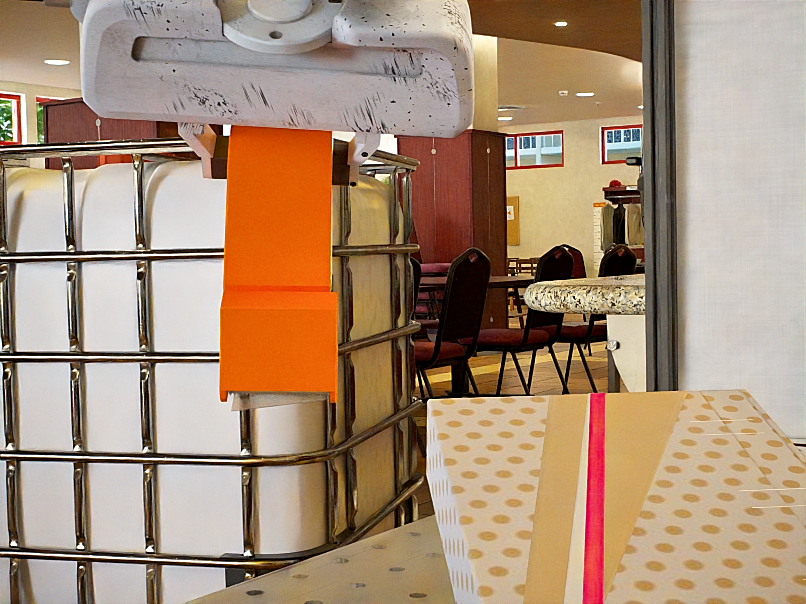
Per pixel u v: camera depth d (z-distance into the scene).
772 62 1.440
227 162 0.681
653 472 0.705
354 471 2.796
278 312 0.634
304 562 0.951
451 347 6.145
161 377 2.610
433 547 0.990
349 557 0.963
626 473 0.704
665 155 1.472
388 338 3.036
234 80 0.628
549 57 12.357
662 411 0.783
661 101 1.471
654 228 1.490
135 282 2.614
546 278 6.743
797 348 1.446
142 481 2.633
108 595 2.667
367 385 2.980
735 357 1.479
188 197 2.585
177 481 2.613
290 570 0.928
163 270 2.597
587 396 0.805
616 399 0.800
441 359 6.062
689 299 1.501
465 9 0.627
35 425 2.687
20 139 13.476
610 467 0.710
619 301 1.681
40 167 13.600
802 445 1.645
